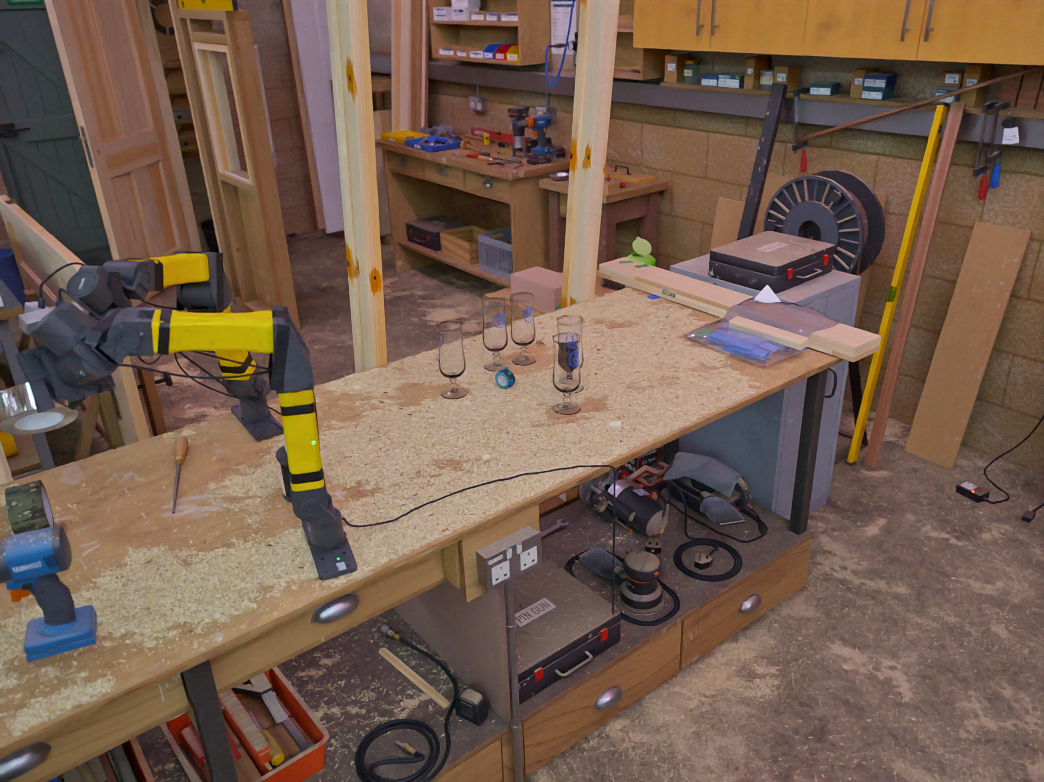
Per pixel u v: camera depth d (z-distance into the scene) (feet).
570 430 6.553
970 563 9.524
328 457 6.316
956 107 10.126
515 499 5.717
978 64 10.004
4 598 5.007
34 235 12.636
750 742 7.433
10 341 10.047
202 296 5.951
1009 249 10.516
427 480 5.984
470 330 16.251
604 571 8.099
